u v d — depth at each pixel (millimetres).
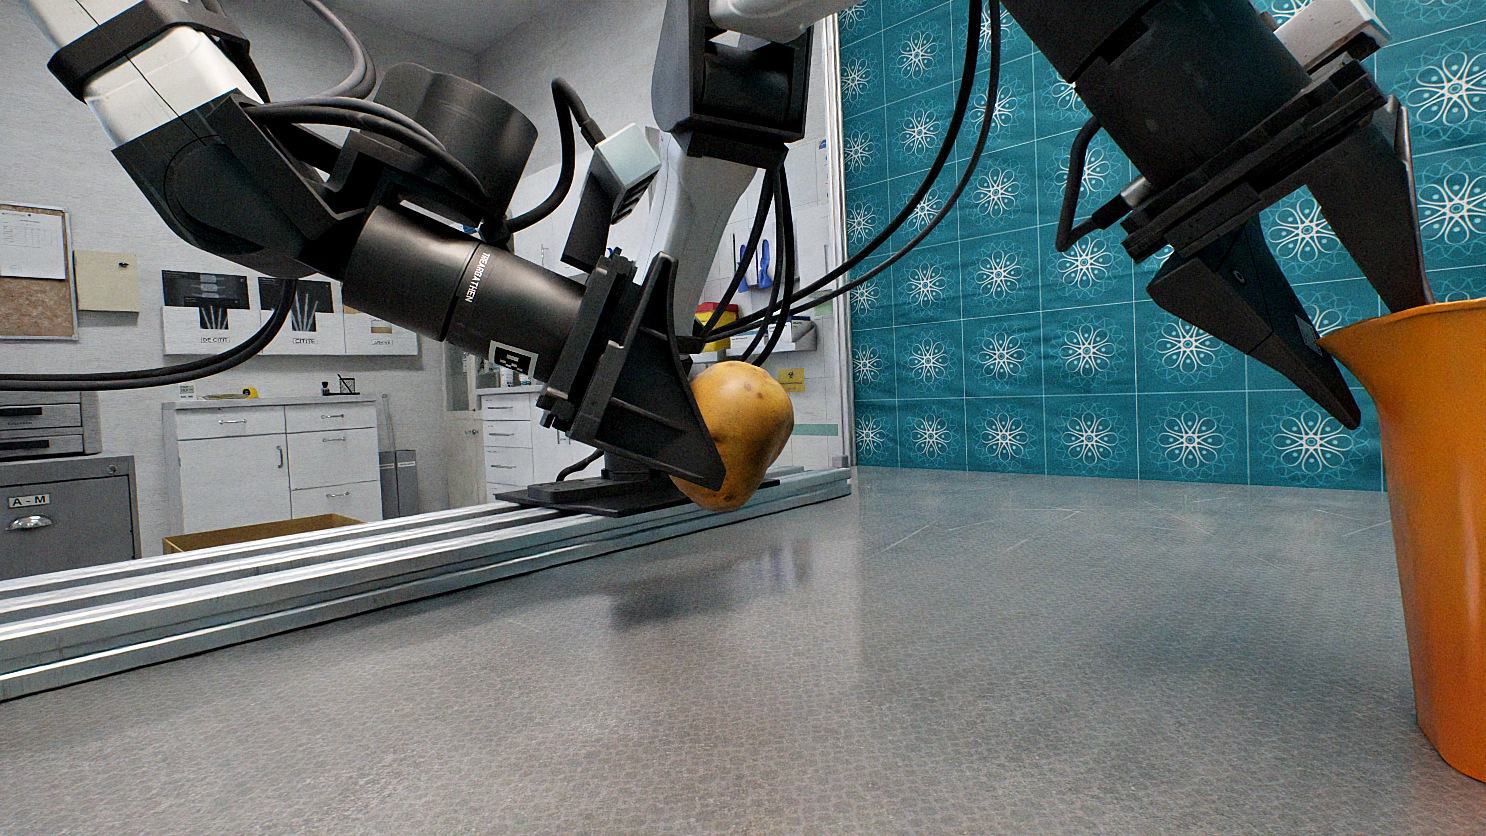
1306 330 258
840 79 1080
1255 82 240
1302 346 249
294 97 4066
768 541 591
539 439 3547
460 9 4314
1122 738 249
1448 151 645
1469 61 633
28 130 3274
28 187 3272
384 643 383
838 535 602
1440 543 217
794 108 507
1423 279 237
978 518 647
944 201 979
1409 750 234
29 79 3278
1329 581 416
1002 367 937
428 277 339
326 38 4191
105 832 221
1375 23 285
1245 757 234
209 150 306
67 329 3353
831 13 431
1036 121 890
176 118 308
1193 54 243
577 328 352
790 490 738
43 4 304
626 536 584
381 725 286
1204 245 244
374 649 374
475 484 4346
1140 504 679
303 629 414
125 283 3471
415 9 4291
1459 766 220
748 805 220
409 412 4518
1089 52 261
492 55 4757
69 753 274
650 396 361
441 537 541
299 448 3775
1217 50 241
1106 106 269
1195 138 251
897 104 1020
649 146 355
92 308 3383
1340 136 220
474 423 4312
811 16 432
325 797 235
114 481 2180
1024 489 798
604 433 353
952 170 969
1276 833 195
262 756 265
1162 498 705
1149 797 214
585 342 354
